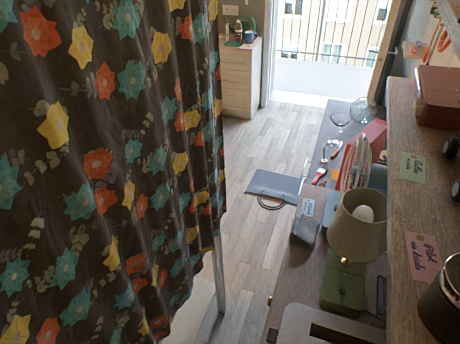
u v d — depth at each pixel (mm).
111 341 637
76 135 458
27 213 390
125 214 596
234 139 3073
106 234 543
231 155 2886
